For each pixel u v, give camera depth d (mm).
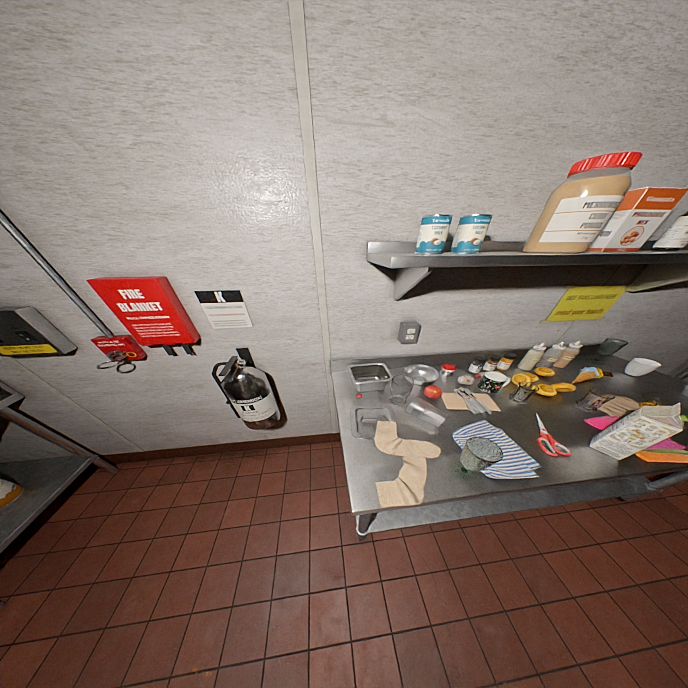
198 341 887
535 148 600
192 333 816
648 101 563
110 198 566
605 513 1160
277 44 441
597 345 1179
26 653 771
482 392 931
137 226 612
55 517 1156
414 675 728
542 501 1027
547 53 490
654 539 1058
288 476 1354
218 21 416
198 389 1071
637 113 576
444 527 1107
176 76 452
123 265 673
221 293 763
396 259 504
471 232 560
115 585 924
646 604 868
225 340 899
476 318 977
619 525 1111
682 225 636
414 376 1045
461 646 779
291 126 518
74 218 584
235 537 1073
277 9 415
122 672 735
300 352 989
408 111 525
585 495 1051
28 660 757
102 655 766
